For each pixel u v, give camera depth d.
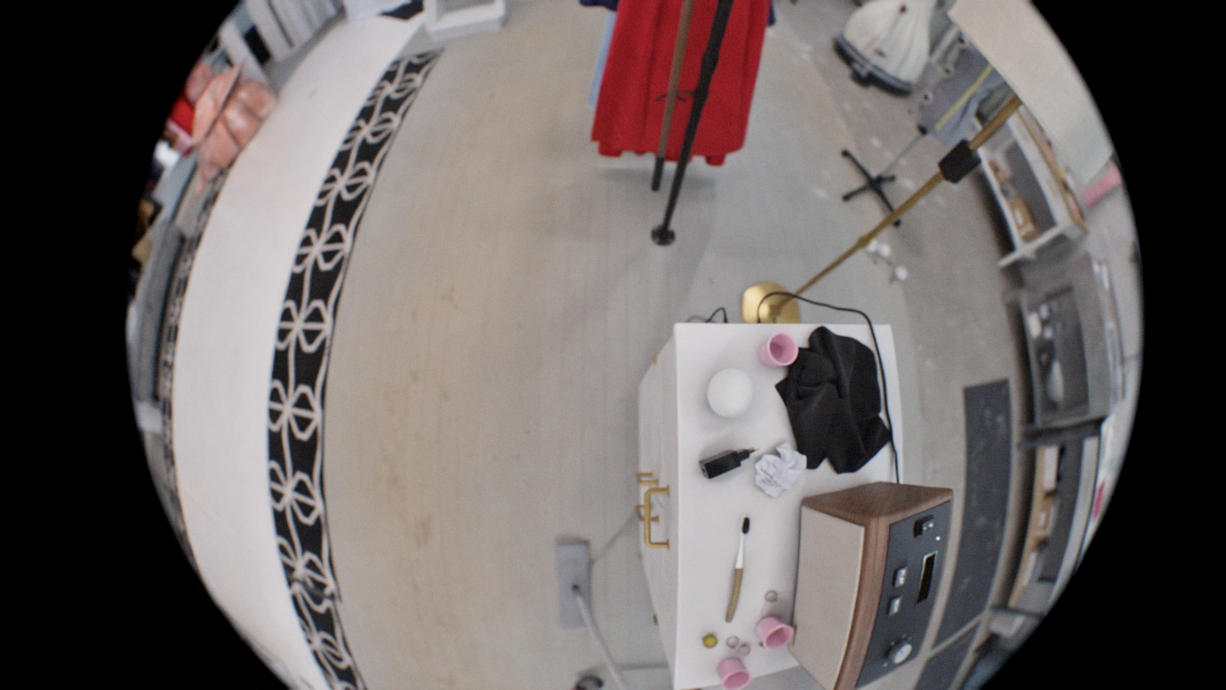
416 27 2.093
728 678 0.360
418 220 1.510
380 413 1.246
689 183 1.647
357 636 0.872
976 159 0.428
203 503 0.837
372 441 1.208
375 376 1.288
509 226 1.523
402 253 1.457
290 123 1.740
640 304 1.455
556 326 1.407
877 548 0.287
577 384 1.348
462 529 1.146
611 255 1.509
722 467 0.448
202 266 1.331
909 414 1.384
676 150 1.368
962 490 1.269
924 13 1.378
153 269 0.868
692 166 1.680
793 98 1.938
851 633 0.259
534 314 1.415
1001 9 0.133
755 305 1.464
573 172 1.626
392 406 1.261
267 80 1.897
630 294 1.464
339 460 1.161
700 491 0.471
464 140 1.665
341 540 1.045
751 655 0.386
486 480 1.215
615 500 1.230
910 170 1.866
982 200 1.918
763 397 0.515
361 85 1.839
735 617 0.411
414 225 1.502
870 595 0.269
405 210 1.524
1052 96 0.142
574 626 1.028
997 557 1.106
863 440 0.499
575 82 1.834
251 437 1.100
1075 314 1.156
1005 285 1.690
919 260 1.644
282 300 1.333
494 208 1.546
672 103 0.800
